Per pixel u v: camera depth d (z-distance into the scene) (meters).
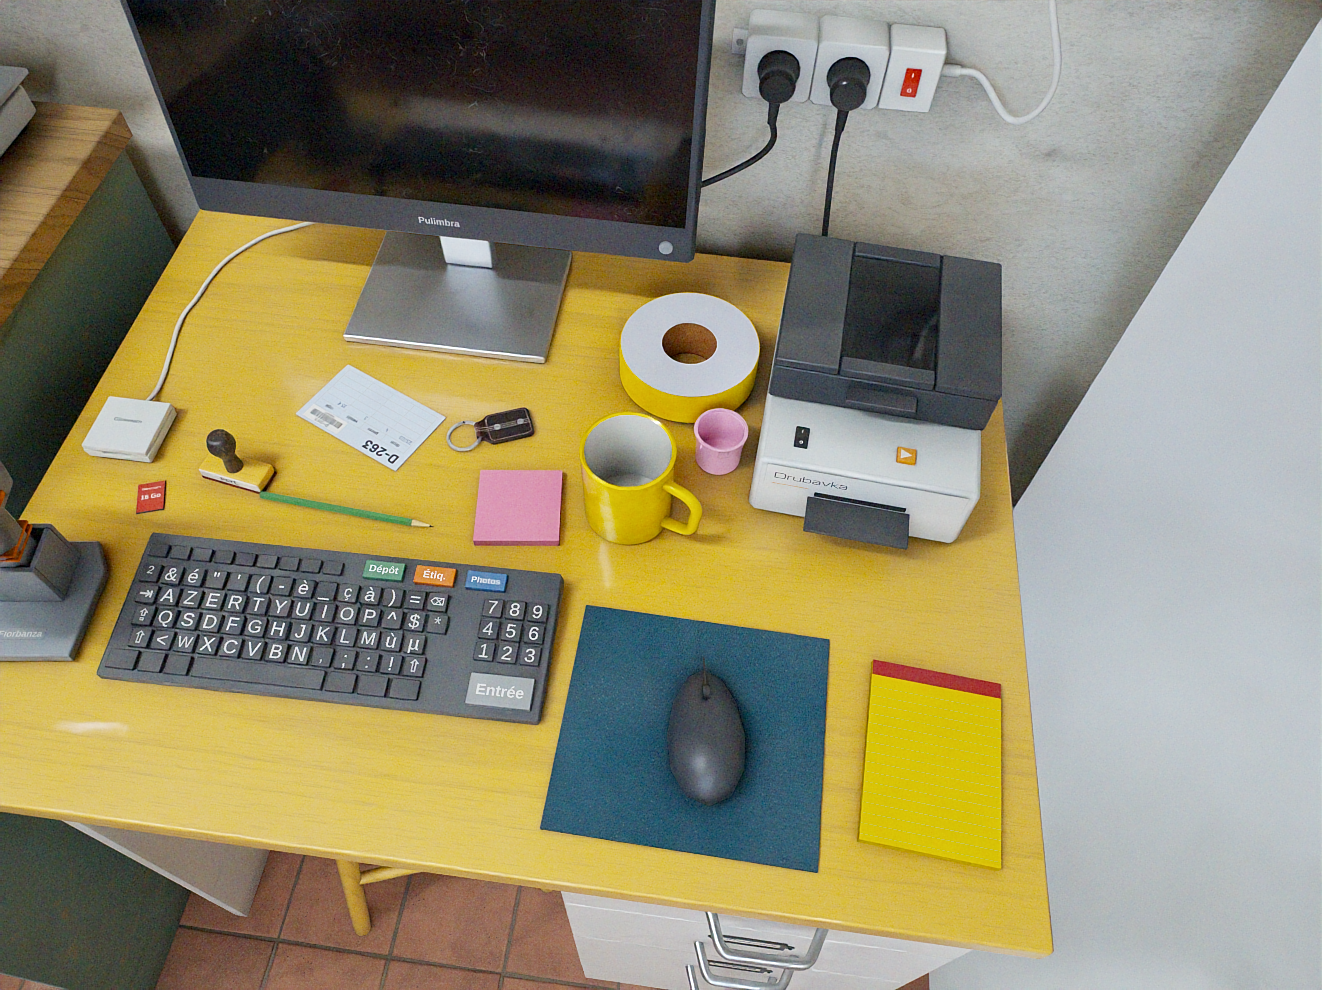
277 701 0.778
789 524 0.883
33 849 1.038
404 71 0.803
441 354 0.986
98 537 0.857
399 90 0.817
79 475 0.893
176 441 0.917
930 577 0.856
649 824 0.728
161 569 0.818
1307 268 0.871
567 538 0.869
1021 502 1.225
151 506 0.874
